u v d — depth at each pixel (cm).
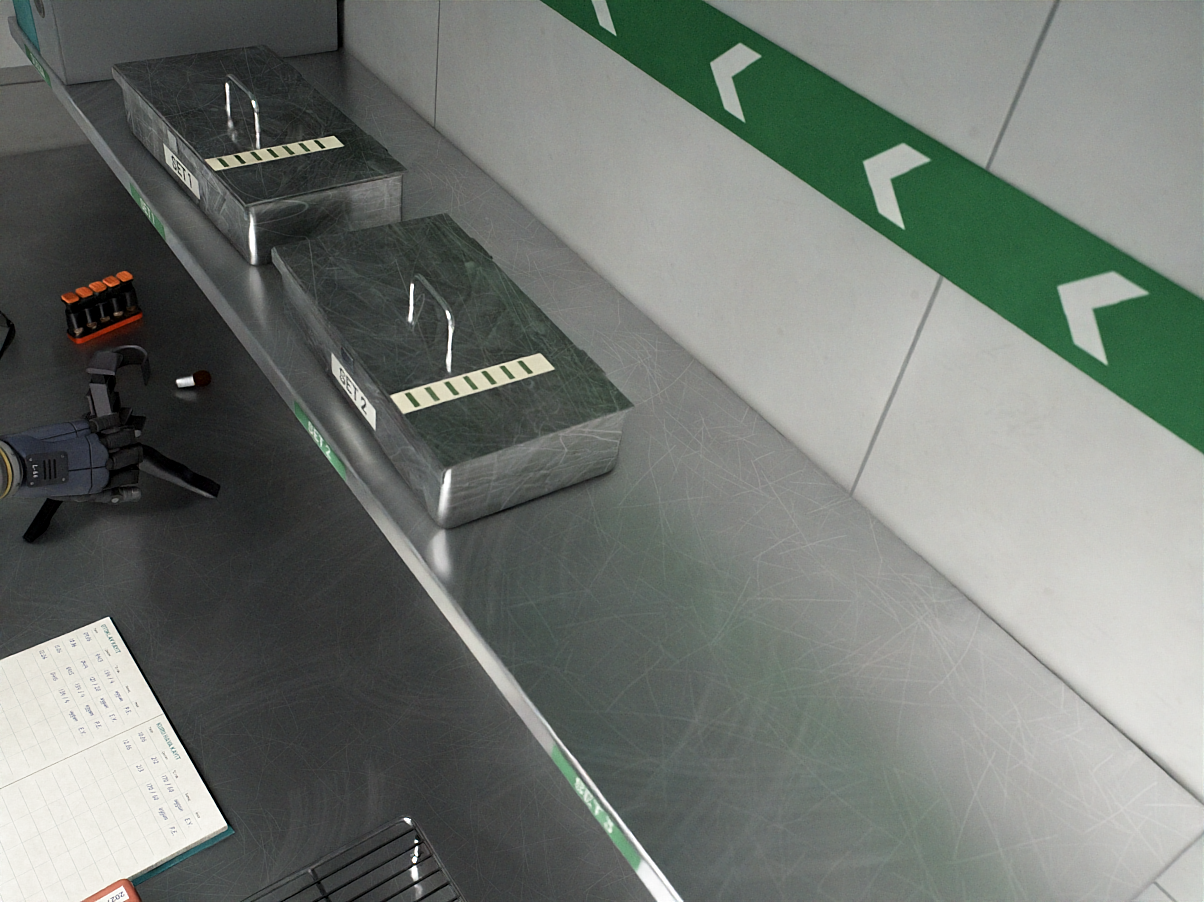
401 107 111.8
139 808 103.9
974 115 60.5
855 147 67.6
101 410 124.9
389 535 70.3
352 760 112.2
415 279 74.3
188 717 113.0
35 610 119.8
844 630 68.3
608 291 92.5
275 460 142.3
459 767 113.4
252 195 83.9
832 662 66.2
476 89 101.2
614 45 83.1
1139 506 60.1
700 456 78.5
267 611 124.4
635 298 91.6
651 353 86.9
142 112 95.1
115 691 112.7
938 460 70.6
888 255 68.5
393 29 110.2
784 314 77.8
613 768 58.5
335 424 75.2
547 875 106.2
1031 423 64.0
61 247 169.3
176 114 91.3
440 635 125.5
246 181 85.2
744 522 74.1
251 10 110.8
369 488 71.2
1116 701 65.5
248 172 86.3
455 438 67.0
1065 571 65.4
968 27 59.1
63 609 120.4
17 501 130.7
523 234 97.2
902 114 64.3
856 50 65.5
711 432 80.7
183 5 106.5
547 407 70.5
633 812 56.8
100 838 101.2
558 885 105.7
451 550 68.3
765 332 80.0
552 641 64.2
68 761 106.3
